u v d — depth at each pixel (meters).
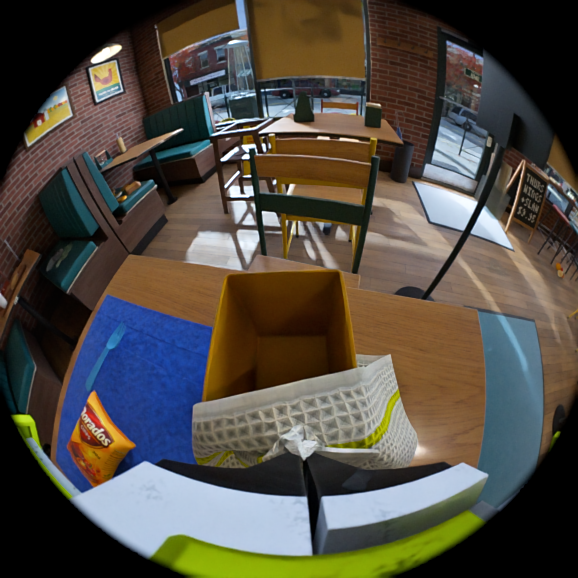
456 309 0.280
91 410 0.163
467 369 0.221
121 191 1.501
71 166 0.672
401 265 1.292
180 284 0.352
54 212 0.926
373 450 0.095
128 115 1.580
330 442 0.095
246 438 0.099
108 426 0.165
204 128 1.963
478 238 1.424
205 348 0.275
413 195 1.815
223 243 1.537
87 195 0.903
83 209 0.909
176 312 0.318
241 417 0.104
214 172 2.401
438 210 1.651
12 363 0.437
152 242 1.663
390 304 0.299
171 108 1.741
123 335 0.291
